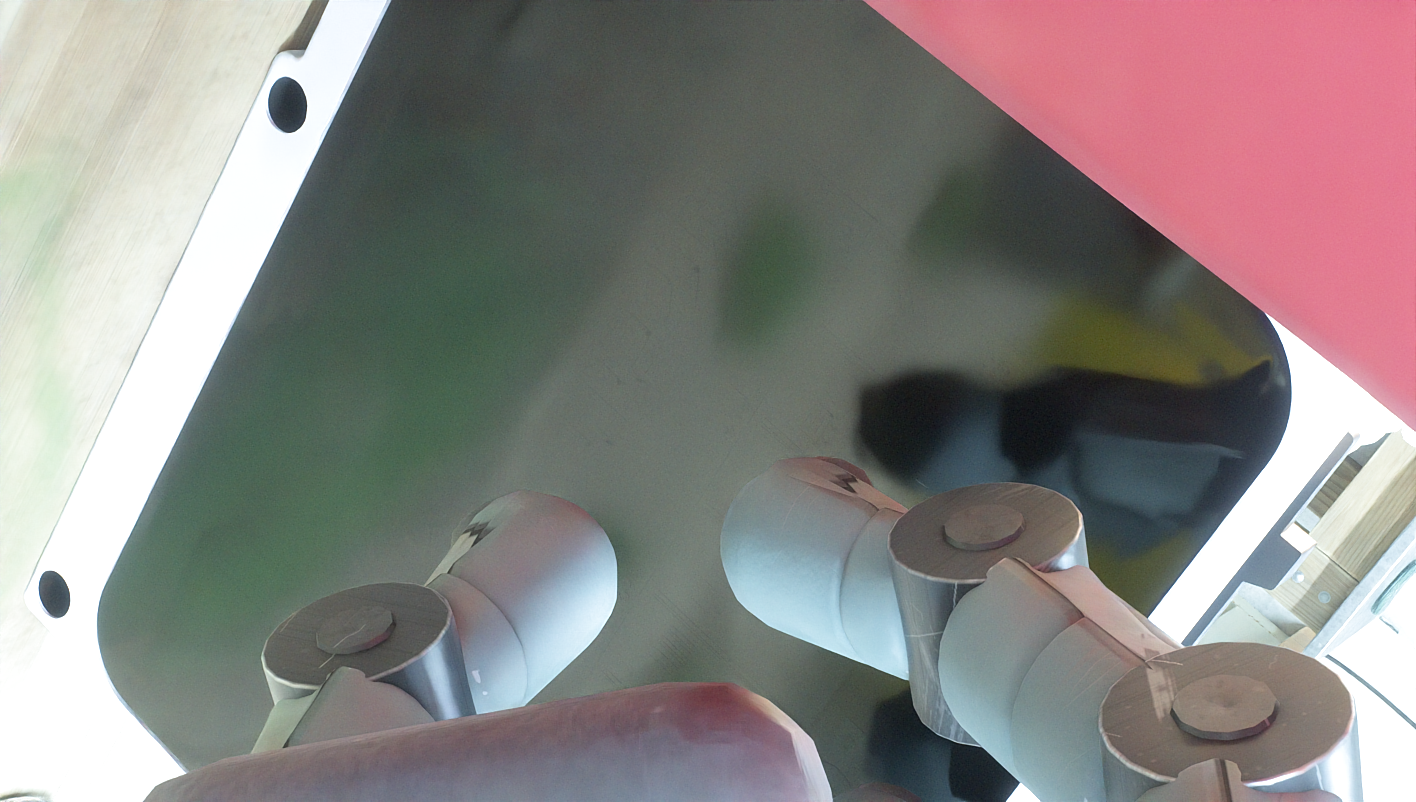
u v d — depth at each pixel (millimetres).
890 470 237
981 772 238
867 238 234
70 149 256
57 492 301
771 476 207
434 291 265
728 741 56
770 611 205
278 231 277
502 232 259
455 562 202
